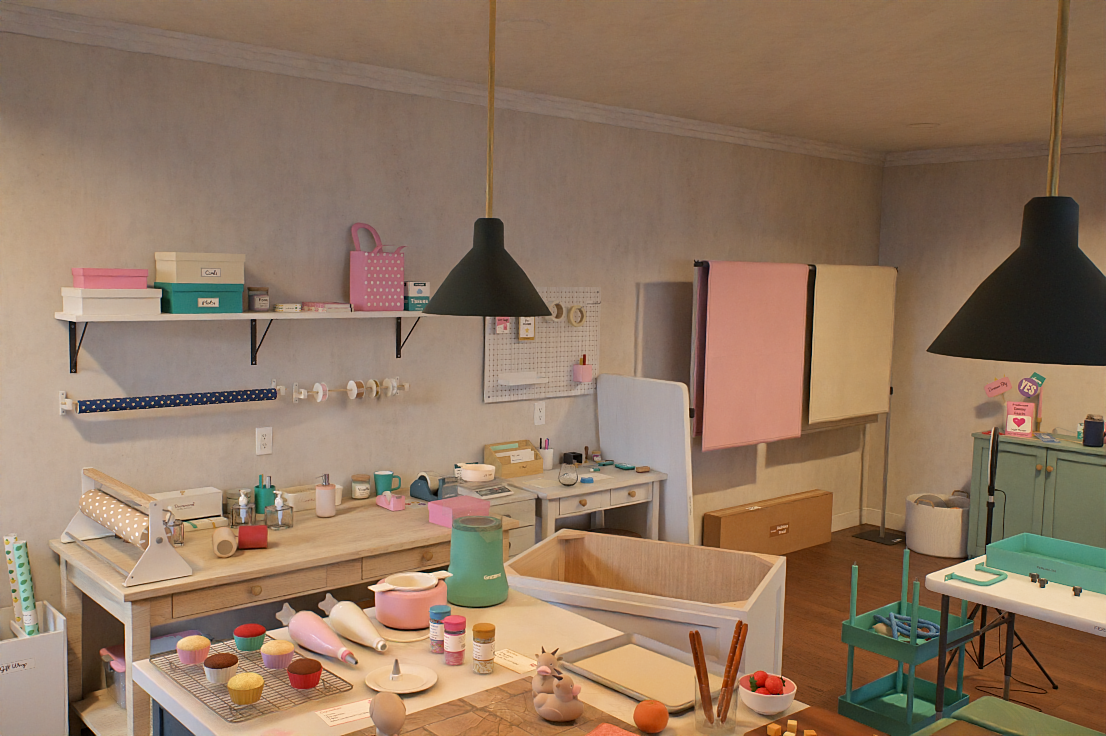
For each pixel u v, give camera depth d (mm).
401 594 2360
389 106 4513
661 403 5101
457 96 4719
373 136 4473
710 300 5524
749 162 6174
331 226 4375
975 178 6647
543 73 4470
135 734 3213
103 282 3591
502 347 5012
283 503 4249
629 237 5557
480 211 4886
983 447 6213
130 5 3441
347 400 4496
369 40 3893
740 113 5460
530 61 4219
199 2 3381
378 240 4481
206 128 3987
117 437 3860
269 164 4169
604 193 5409
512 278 1895
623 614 2842
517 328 5065
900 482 7139
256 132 4121
